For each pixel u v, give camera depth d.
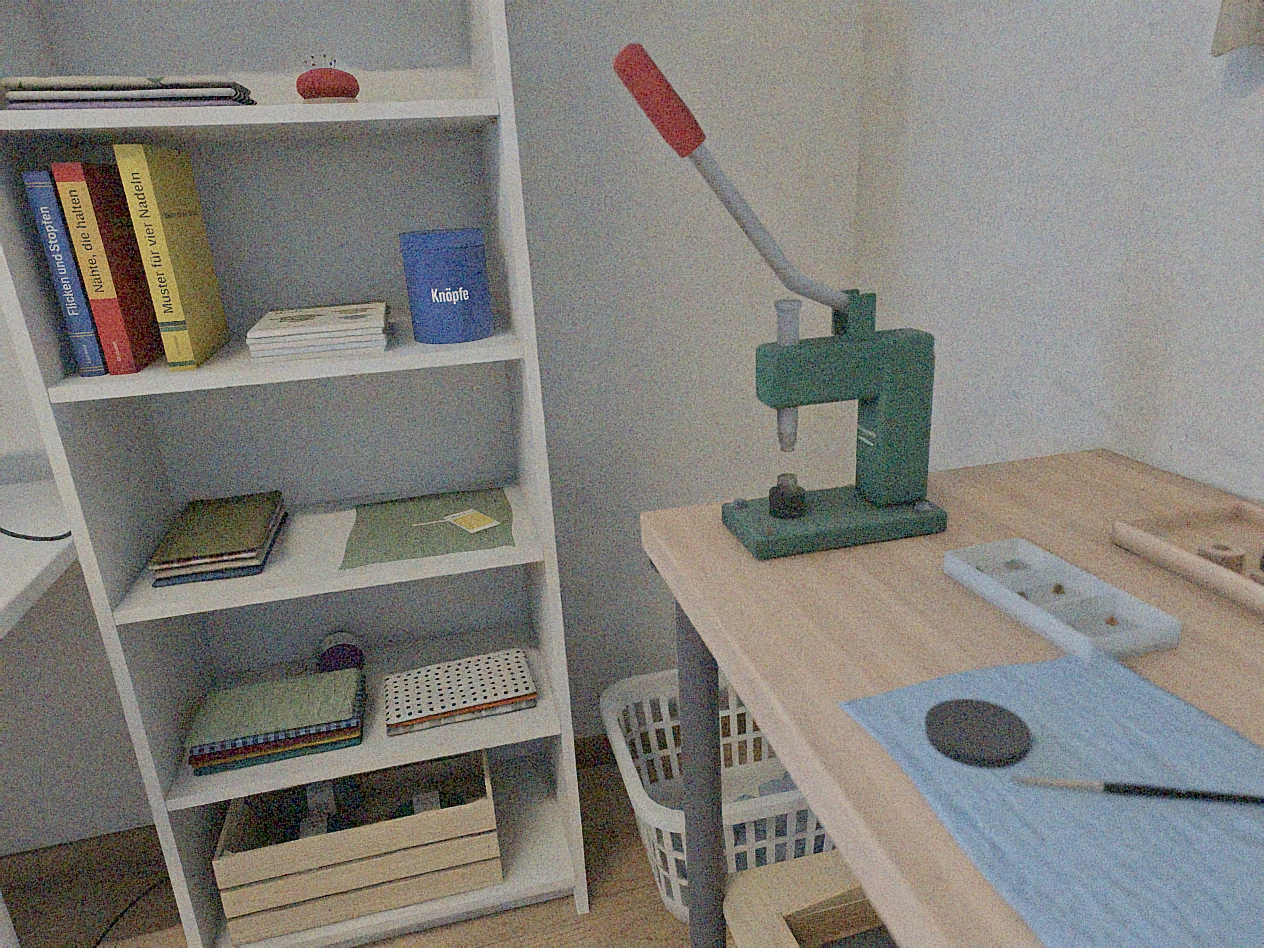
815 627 0.666
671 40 1.386
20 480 1.372
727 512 0.848
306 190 1.300
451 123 1.121
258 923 1.310
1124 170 0.962
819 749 0.528
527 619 1.606
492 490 1.446
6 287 0.966
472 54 1.266
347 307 1.242
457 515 1.334
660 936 1.378
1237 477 0.876
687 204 1.472
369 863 1.322
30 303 0.999
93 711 1.514
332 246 1.331
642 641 1.722
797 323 0.763
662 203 1.462
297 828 1.437
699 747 0.948
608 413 1.556
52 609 1.444
